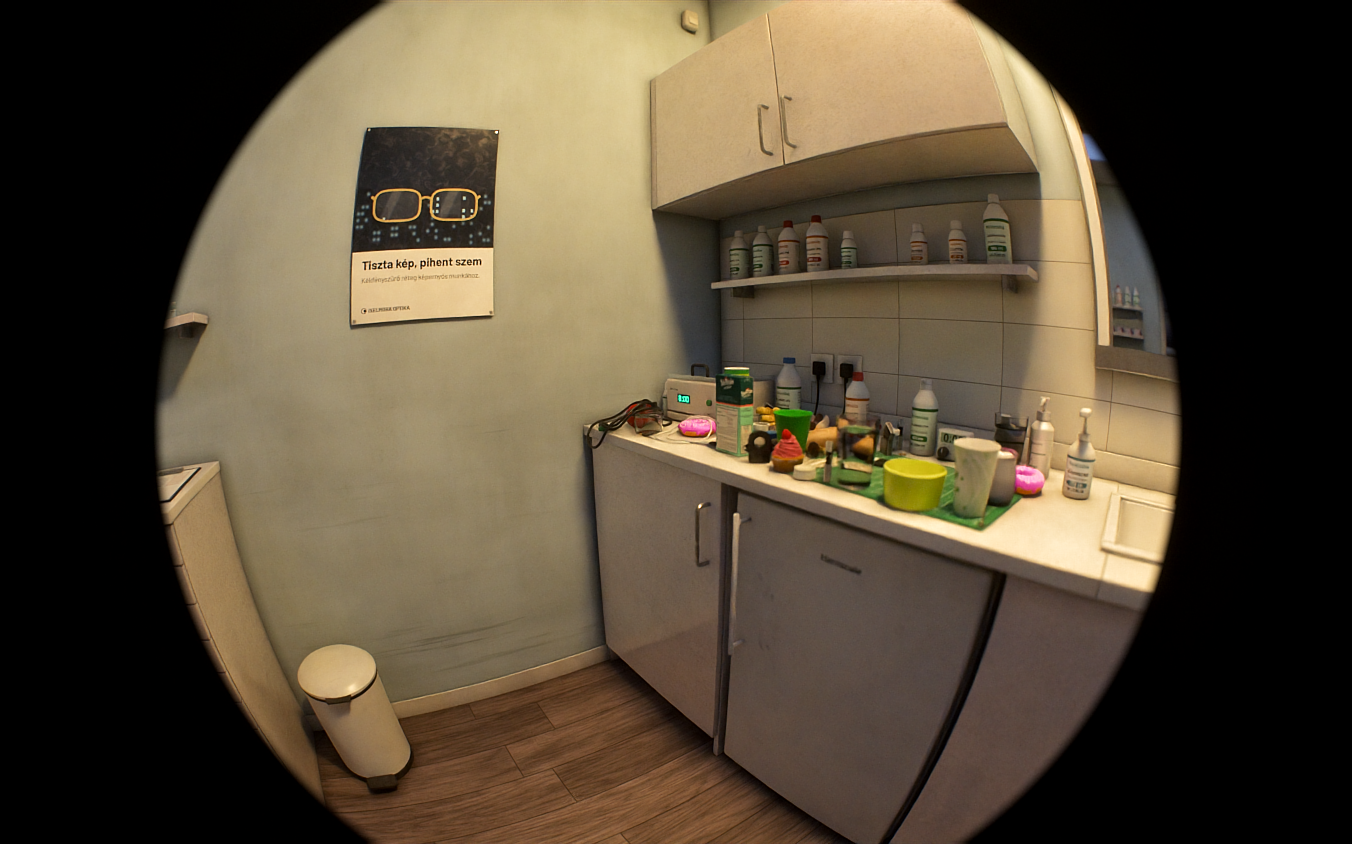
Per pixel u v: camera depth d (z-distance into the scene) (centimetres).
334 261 98.9
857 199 121.0
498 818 88.4
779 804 96.0
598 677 155.0
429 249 113.1
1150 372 59.9
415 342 116.1
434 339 119.1
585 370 147.0
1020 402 92.0
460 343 123.5
